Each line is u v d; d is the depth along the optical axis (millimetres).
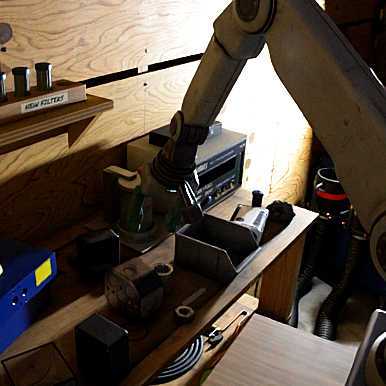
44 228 1058
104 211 1123
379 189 425
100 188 1173
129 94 1158
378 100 433
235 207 1239
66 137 1033
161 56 1212
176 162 748
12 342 779
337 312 2234
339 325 2262
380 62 2992
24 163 960
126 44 1096
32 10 865
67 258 984
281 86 1855
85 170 1112
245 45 564
